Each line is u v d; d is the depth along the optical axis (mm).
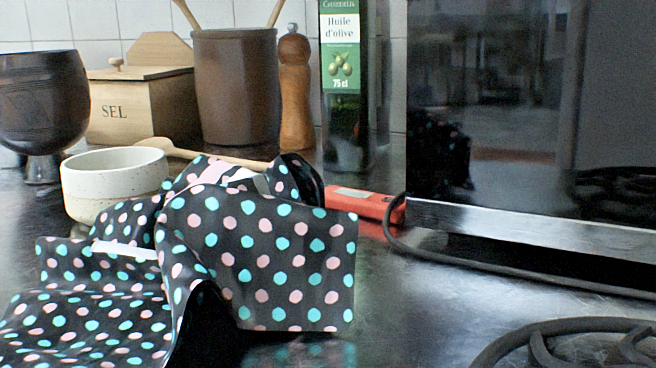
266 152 833
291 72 806
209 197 355
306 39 806
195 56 862
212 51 834
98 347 343
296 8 960
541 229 433
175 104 903
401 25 881
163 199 482
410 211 483
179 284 301
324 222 357
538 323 327
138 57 984
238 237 357
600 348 338
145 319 377
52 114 665
